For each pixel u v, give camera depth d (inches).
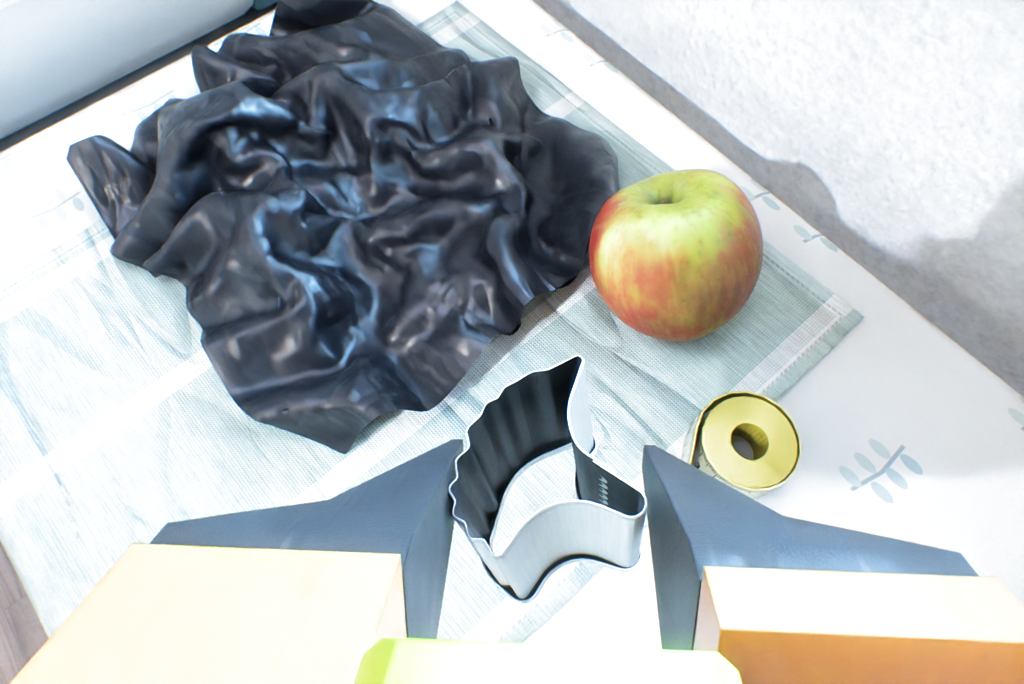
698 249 10.66
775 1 13.83
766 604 3.37
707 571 3.59
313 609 3.35
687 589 4.00
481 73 14.49
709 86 16.71
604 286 11.61
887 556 3.84
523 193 12.94
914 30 11.94
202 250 12.92
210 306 12.60
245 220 12.18
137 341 13.20
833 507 11.50
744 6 14.50
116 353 13.10
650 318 11.38
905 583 3.50
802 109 14.87
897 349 12.69
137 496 11.89
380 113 13.26
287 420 11.56
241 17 19.21
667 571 4.68
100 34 16.49
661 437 12.05
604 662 2.46
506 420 6.10
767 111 15.70
